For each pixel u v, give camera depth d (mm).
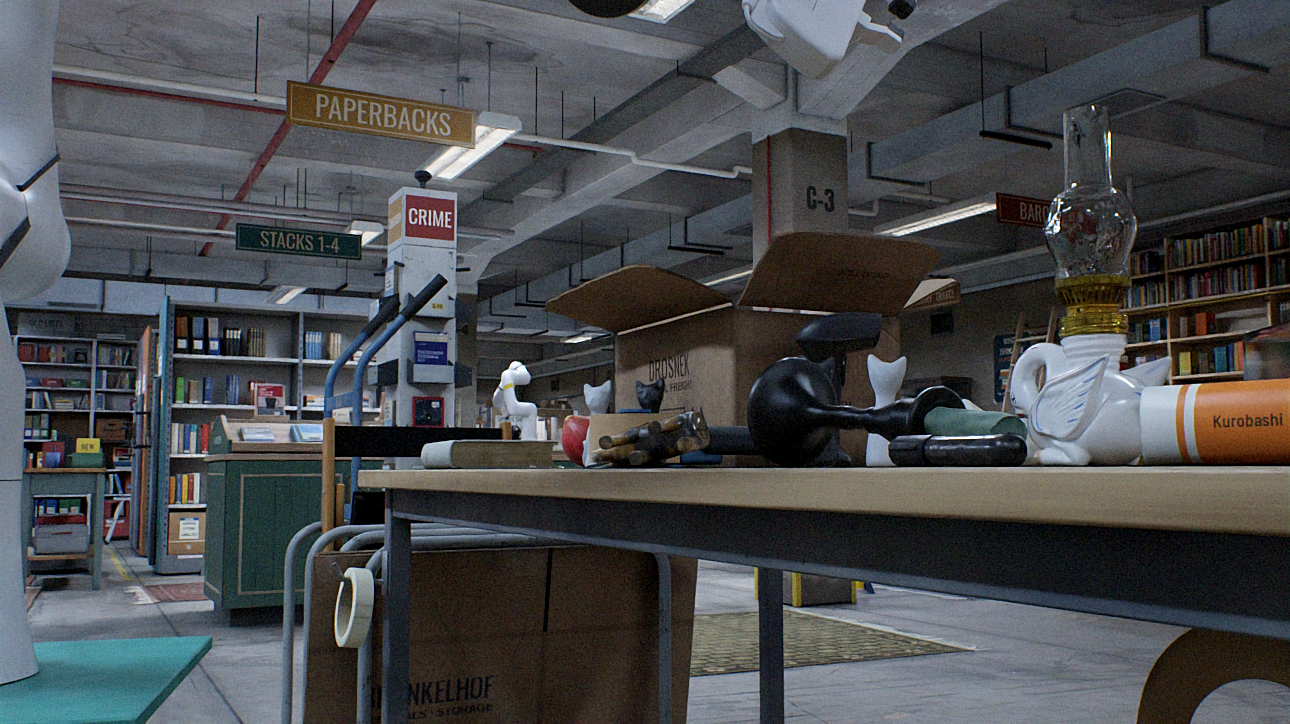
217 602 5331
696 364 1393
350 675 1771
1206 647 534
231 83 7364
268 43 6676
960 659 4297
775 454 937
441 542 1806
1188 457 440
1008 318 11469
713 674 3980
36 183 840
